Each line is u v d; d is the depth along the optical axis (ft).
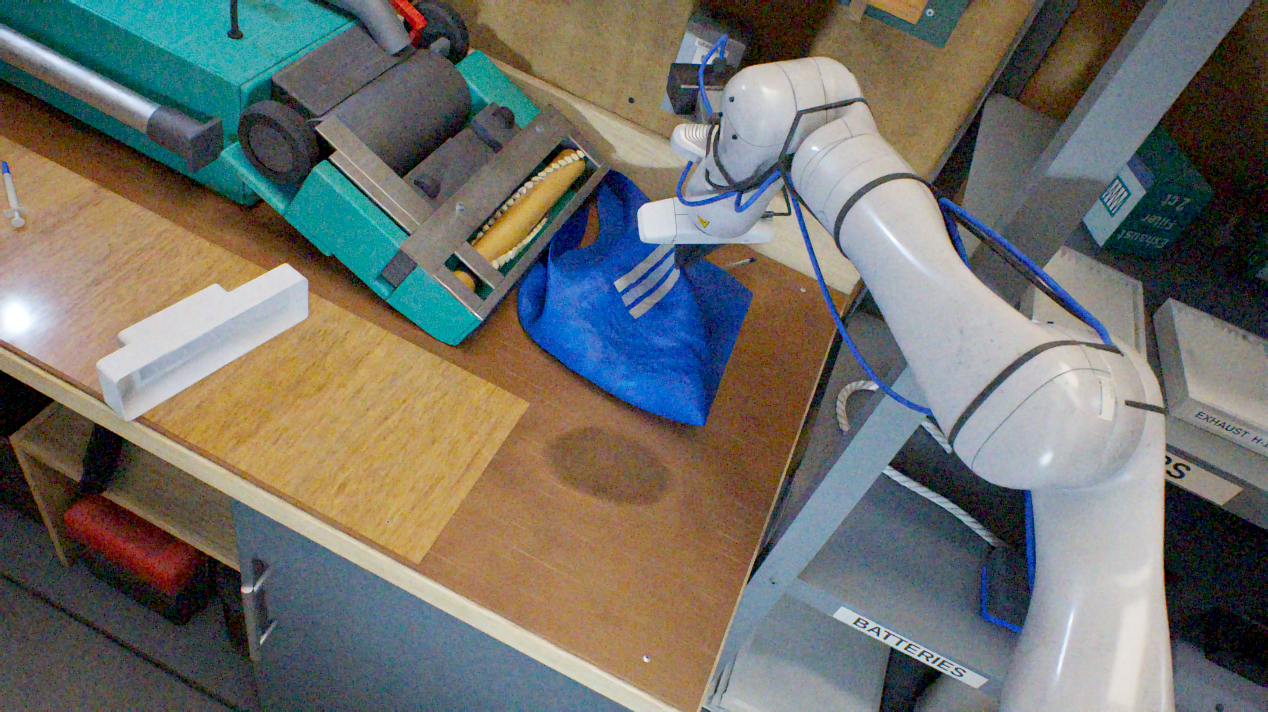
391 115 3.108
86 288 2.846
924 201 1.825
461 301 2.920
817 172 1.990
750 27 3.349
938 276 1.671
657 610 2.614
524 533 2.672
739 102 2.145
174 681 4.818
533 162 3.418
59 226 2.986
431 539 2.574
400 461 2.721
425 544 2.558
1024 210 1.827
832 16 3.209
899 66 3.230
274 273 2.835
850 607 2.885
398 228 2.901
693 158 2.765
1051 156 1.772
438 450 2.784
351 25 3.285
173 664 4.537
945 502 3.240
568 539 2.697
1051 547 1.669
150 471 3.974
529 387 3.055
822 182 1.975
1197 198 2.441
